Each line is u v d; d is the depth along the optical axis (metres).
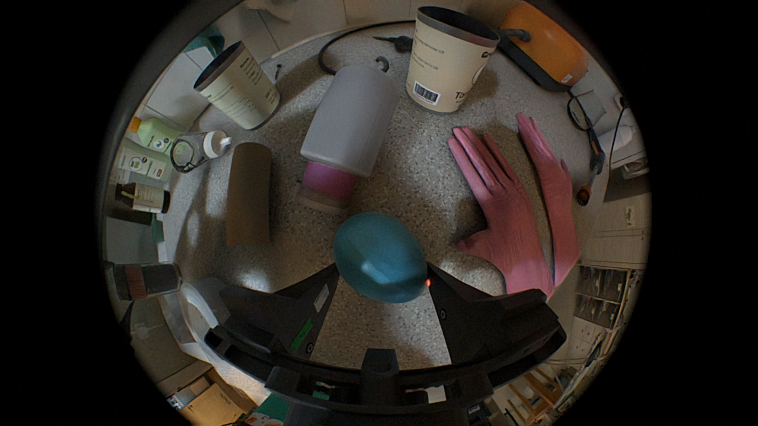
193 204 0.162
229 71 0.076
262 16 0.092
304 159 0.157
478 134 0.152
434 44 0.076
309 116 0.163
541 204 0.139
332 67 0.174
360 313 0.137
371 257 0.085
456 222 0.143
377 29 0.187
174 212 0.166
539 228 0.136
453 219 0.143
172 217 0.165
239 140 0.167
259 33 0.123
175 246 0.157
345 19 0.169
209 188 0.162
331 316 0.138
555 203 0.124
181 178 0.172
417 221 0.145
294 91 0.171
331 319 0.137
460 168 0.143
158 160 0.129
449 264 0.139
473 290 0.068
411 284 0.090
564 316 0.784
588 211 0.128
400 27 0.186
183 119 0.159
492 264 0.136
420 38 0.080
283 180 0.156
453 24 0.077
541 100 0.157
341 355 0.131
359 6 0.144
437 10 0.064
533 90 0.160
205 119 0.185
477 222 0.142
